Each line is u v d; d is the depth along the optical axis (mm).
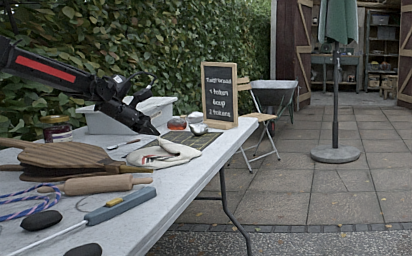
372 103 6679
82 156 855
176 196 779
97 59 1560
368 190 2672
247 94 4610
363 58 8392
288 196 2464
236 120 1447
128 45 2006
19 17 1371
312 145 3772
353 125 4820
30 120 1217
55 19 1343
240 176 2754
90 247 511
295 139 3973
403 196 2592
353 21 3168
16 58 632
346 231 2042
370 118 5335
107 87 834
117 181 758
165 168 947
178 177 893
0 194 725
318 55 7530
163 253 1621
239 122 1581
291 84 4625
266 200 2366
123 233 601
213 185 2525
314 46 8052
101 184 742
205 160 1046
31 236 575
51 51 1326
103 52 1600
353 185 2753
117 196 745
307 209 2288
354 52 8248
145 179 796
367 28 8171
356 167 3173
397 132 4553
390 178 2943
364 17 8159
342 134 4309
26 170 794
